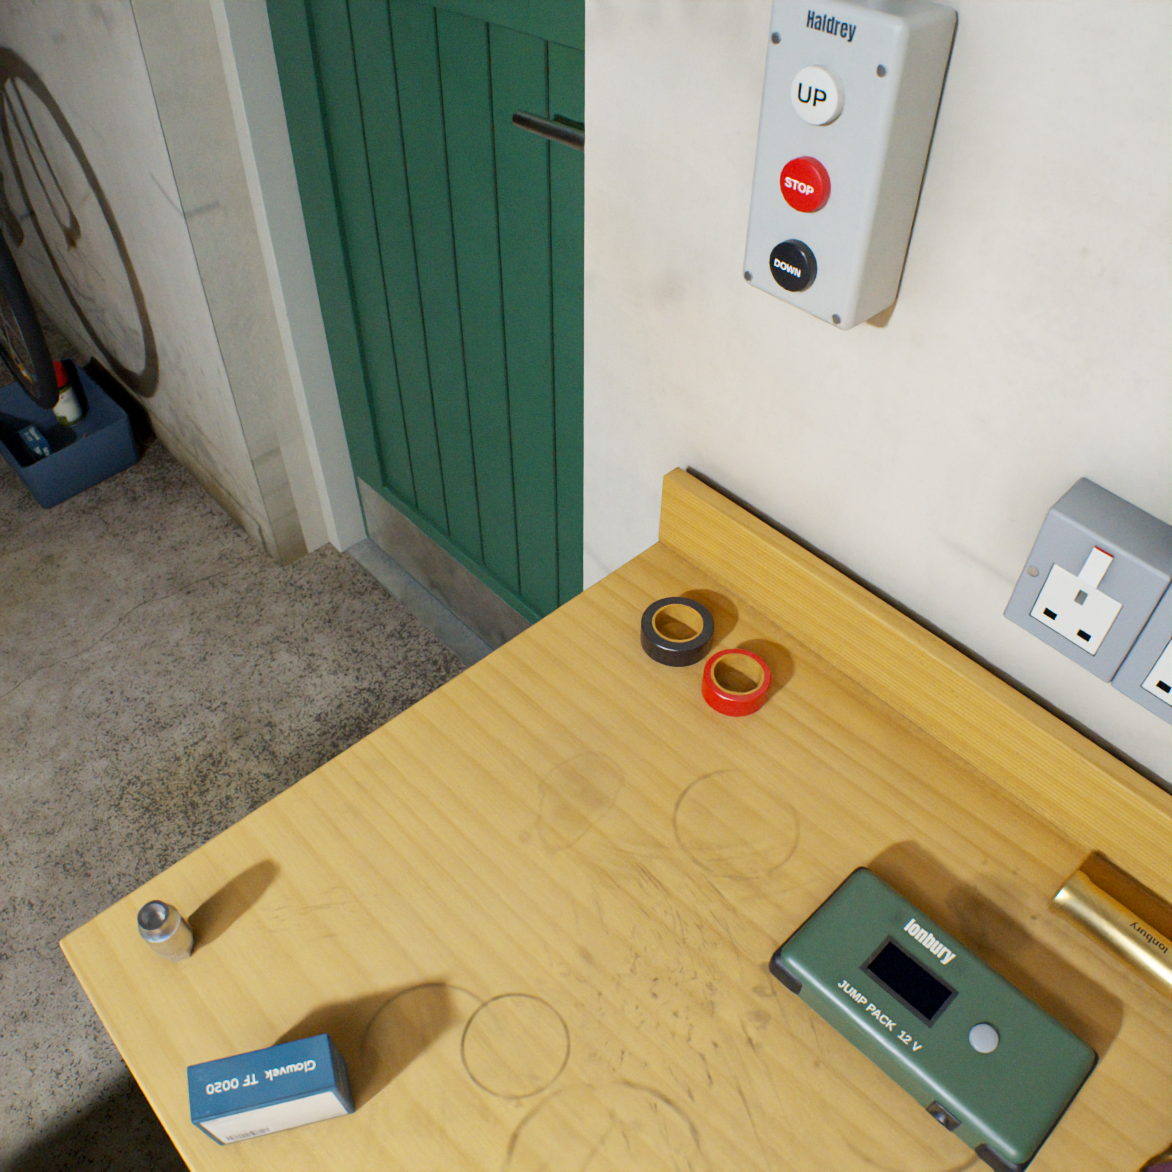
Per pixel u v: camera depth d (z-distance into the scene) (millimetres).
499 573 1588
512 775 645
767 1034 523
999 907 575
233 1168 466
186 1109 486
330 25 1162
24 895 1395
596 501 908
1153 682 493
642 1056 515
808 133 478
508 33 935
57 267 2222
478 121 1044
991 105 448
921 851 604
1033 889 583
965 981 509
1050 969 545
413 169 1188
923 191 502
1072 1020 523
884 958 519
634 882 590
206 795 1535
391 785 638
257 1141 477
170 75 1239
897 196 485
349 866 595
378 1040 518
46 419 2246
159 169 1356
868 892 548
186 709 1656
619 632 734
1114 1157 468
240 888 582
